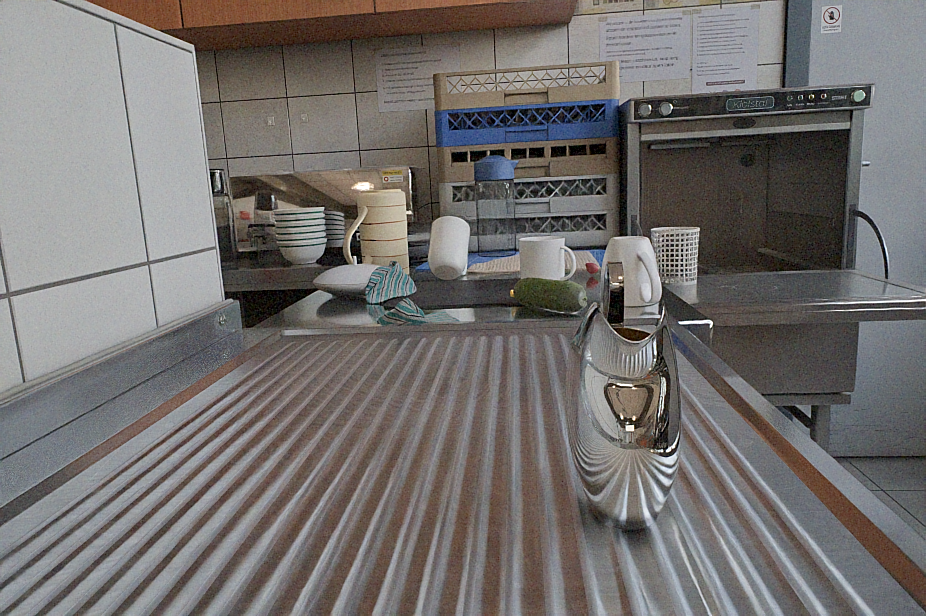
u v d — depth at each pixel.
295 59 2.293
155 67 0.737
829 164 1.744
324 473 0.442
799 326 1.697
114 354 0.621
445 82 1.748
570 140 1.746
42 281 0.551
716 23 2.143
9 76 0.523
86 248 0.609
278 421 0.549
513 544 0.342
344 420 0.543
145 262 0.707
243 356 0.757
